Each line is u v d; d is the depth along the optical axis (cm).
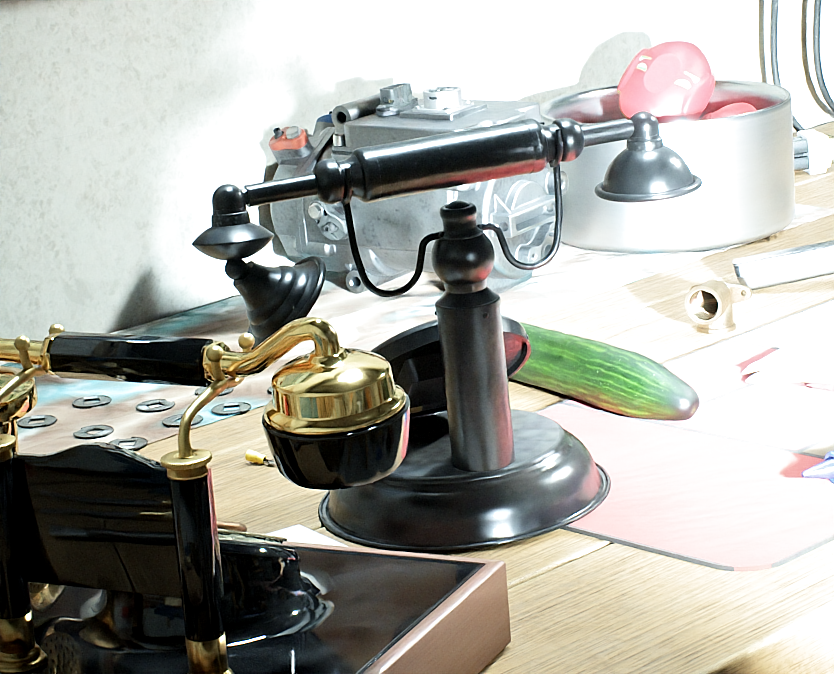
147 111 175.5
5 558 101.1
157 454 144.7
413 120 173.3
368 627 104.0
